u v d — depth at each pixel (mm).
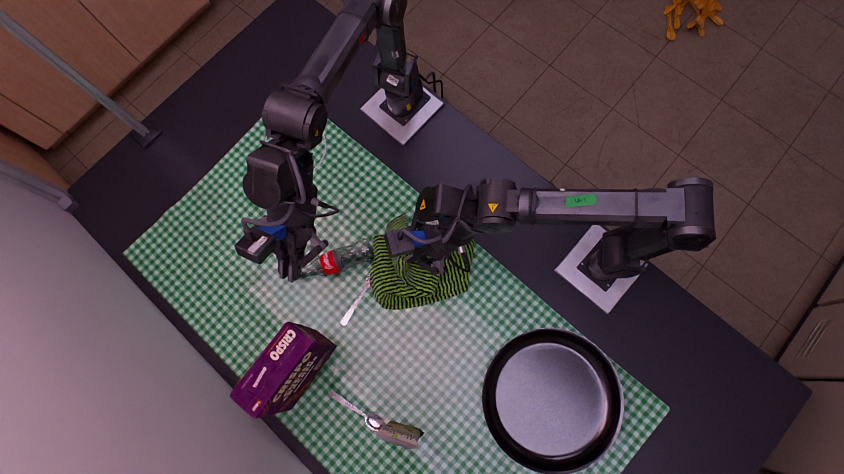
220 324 1148
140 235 1215
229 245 1198
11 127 1826
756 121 2017
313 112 701
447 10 2213
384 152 1245
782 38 2111
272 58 1330
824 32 2111
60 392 627
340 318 1141
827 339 1501
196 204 1228
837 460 1135
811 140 1986
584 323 1117
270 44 1341
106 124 2135
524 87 2098
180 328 1151
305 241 822
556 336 1100
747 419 1051
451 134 1250
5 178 1072
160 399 815
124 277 1162
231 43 1347
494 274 1153
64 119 1976
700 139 2006
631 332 1108
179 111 1300
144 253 1201
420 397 1090
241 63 1330
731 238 1896
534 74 2112
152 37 2054
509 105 2079
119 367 797
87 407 645
